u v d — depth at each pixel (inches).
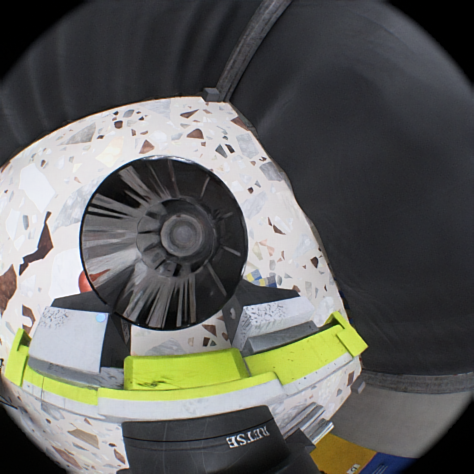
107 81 8.27
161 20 4.62
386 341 12.13
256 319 2.80
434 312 7.06
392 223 9.61
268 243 13.70
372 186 9.92
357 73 5.98
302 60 8.61
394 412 17.80
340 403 12.44
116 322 2.47
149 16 3.55
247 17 6.54
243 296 3.44
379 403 25.82
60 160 8.32
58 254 7.40
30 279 5.86
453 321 4.99
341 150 10.76
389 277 10.80
